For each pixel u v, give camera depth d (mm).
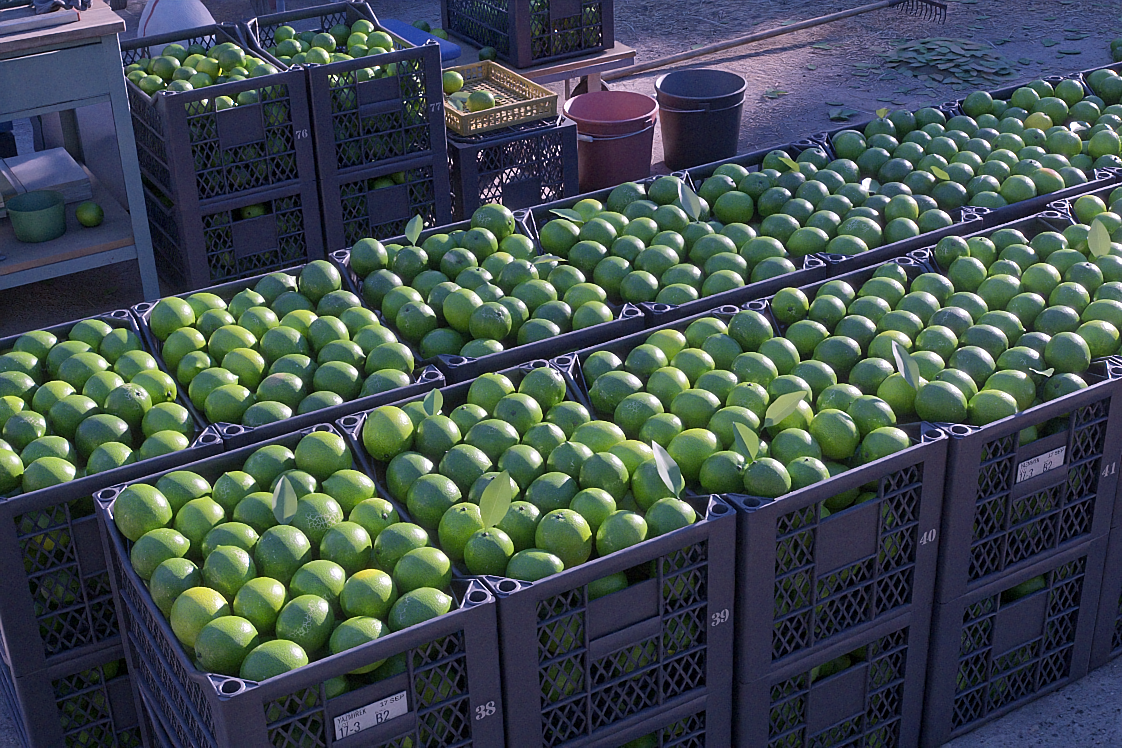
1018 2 6374
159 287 4245
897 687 2626
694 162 4802
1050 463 2425
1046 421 2464
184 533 2161
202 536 2161
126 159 3851
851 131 3390
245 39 4342
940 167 3216
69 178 4149
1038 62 5672
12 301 4201
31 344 2636
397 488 2268
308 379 2541
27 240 3930
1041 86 3614
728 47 5856
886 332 2553
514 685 2059
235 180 3995
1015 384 2403
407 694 1981
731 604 2208
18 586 2284
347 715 1939
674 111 4716
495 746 2087
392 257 2929
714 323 2618
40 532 2267
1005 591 2596
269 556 2074
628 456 2259
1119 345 2555
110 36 3713
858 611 2356
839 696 2411
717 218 3126
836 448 2305
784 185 3148
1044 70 5602
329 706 1924
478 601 2009
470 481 2248
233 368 2554
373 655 1919
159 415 2406
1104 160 3227
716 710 2282
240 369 2551
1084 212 3006
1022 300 2657
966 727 2591
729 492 2225
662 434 2331
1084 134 3449
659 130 5183
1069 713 2641
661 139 5100
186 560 2071
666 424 2337
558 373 2448
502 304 2692
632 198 3121
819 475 2212
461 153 4272
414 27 5162
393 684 1963
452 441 2323
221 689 1854
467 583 2033
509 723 2085
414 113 4175
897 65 5672
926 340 2532
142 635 2225
